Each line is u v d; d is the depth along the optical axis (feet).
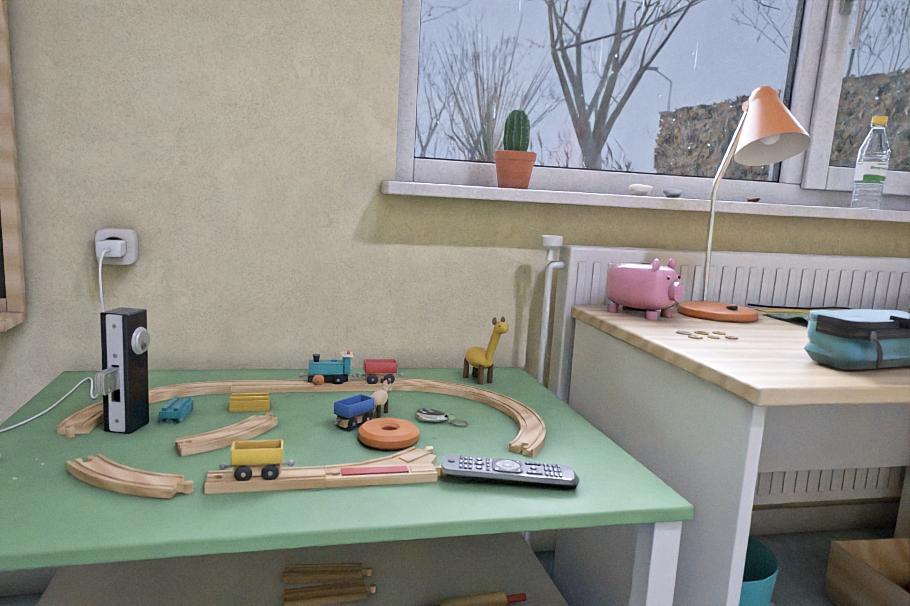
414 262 4.687
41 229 4.104
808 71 5.505
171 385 3.927
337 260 4.558
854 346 3.029
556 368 4.747
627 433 3.822
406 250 4.658
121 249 3.996
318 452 3.178
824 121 5.544
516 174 4.573
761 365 3.101
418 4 4.690
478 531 2.624
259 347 4.543
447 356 4.875
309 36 4.258
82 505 2.560
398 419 3.469
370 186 4.519
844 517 5.996
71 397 3.747
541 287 4.949
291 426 3.493
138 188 4.187
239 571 4.167
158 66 4.090
